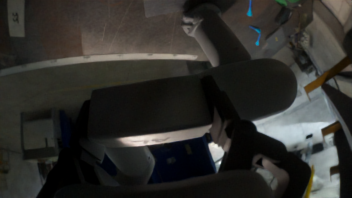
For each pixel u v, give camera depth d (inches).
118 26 11.12
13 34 5.41
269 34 20.96
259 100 6.06
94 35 10.81
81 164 2.57
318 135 184.23
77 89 69.14
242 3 12.52
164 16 11.98
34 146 127.72
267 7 13.68
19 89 43.08
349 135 2.43
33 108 62.14
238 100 6.26
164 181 127.90
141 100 3.37
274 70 6.21
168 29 13.83
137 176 9.79
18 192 82.31
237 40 10.49
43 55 9.39
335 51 21.64
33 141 110.38
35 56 8.85
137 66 73.75
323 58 46.30
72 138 2.57
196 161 133.34
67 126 86.91
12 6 3.70
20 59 7.85
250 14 13.79
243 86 6.35
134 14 10.60
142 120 3.11
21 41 6.59
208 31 11.40
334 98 6.90
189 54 19.80
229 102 3.07
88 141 2.93
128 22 11.16
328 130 15.99
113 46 13.15
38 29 6.96
